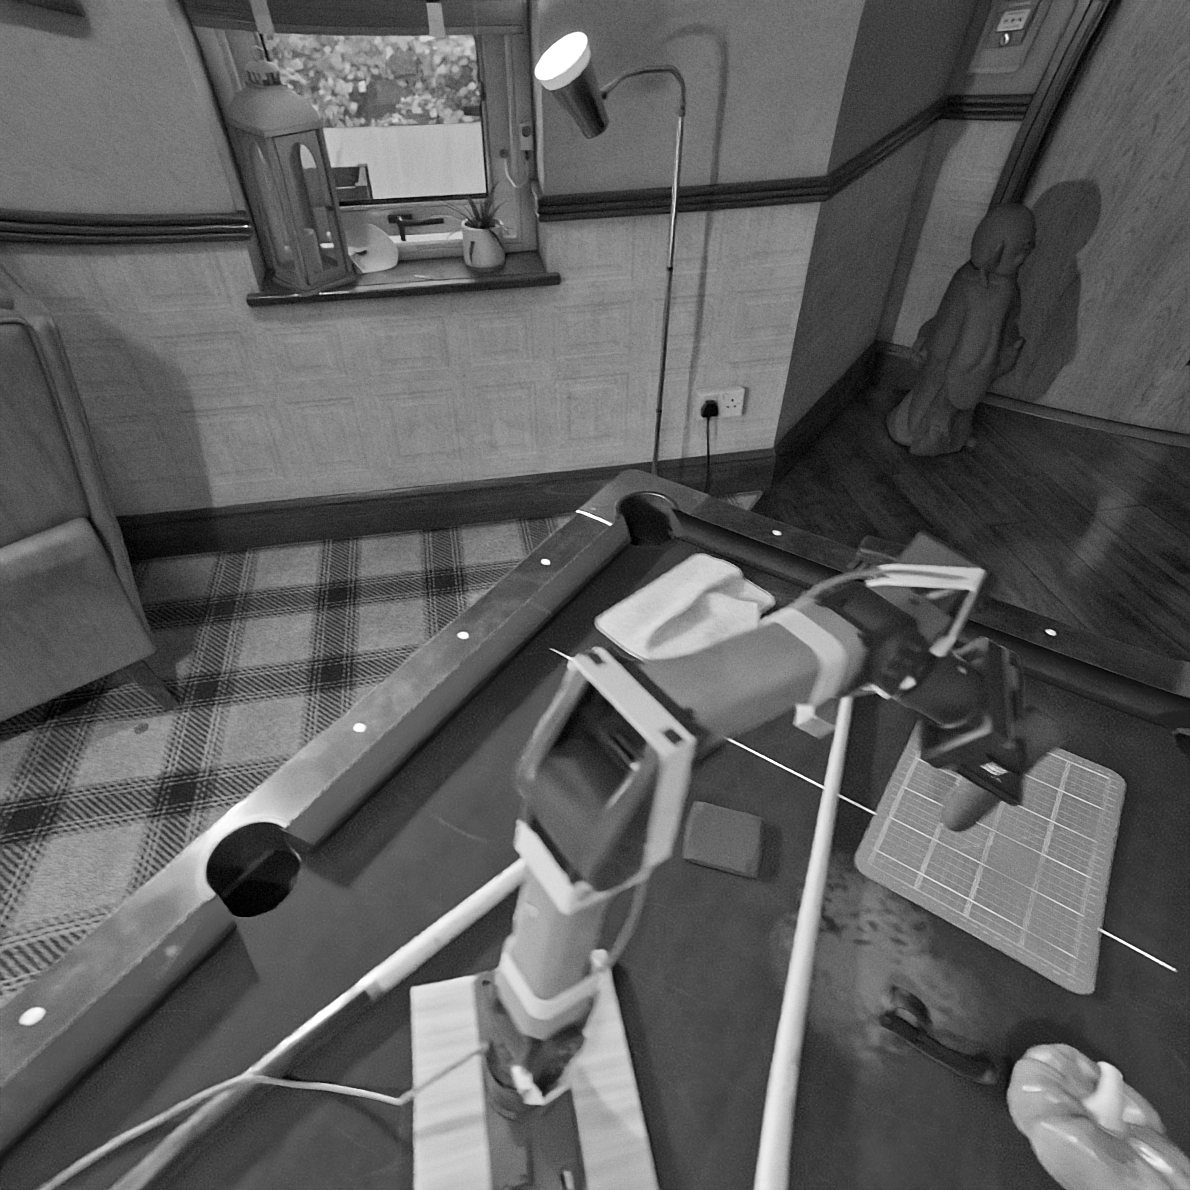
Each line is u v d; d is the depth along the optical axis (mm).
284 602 2321
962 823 701
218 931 791
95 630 1750
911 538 2526
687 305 2258
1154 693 1009
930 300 3048
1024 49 2557
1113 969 802
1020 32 2517
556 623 1166
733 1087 719
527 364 2289
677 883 862
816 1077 725
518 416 2394
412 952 788
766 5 1834
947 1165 688
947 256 2935
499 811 930
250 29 1733
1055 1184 689
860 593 583
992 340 2520
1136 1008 780
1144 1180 630
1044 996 780
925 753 667
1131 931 830
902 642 556
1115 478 2758
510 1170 659
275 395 2220
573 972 566
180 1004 779
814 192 2092
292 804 897
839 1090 718
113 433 2213
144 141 1797
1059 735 692
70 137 1782
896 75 2238
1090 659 1052
